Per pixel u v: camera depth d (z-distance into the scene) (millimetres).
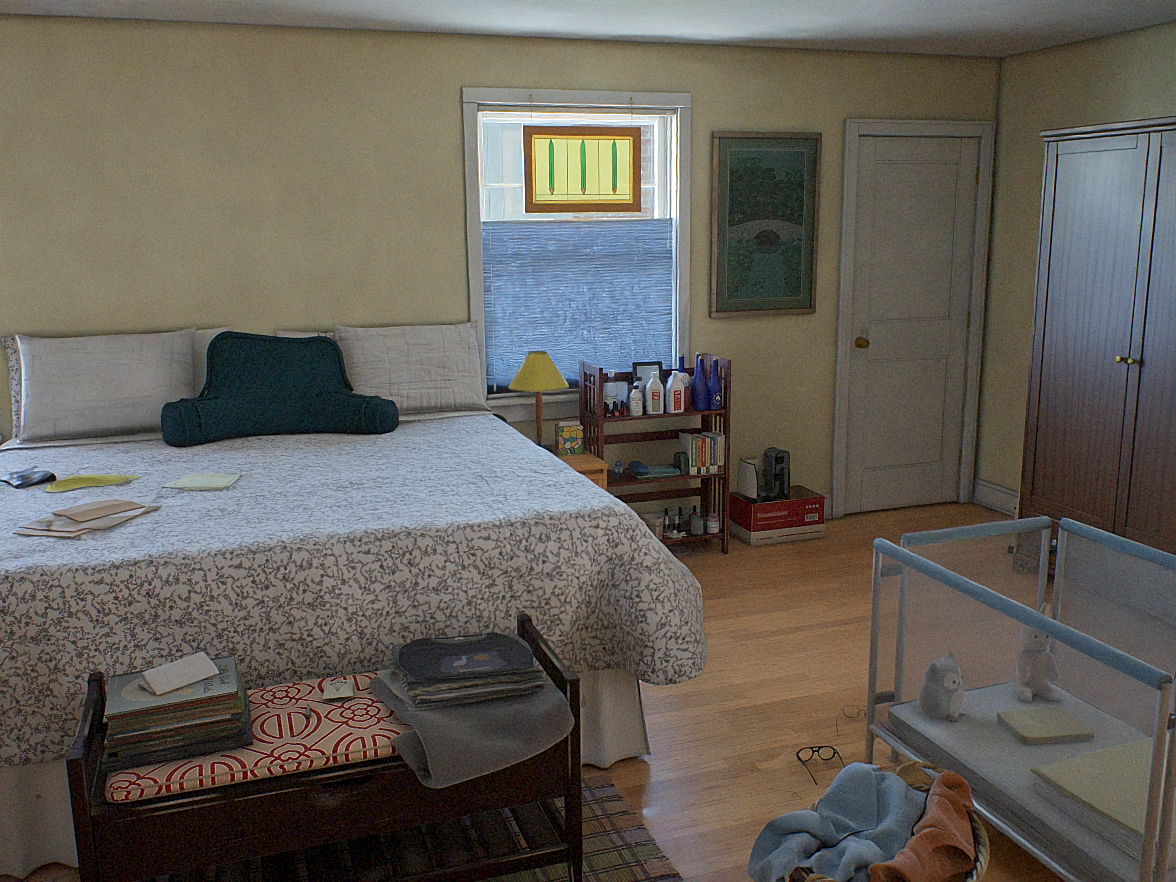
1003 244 5727
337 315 4748
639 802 3021
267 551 2771
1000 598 2576
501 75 4788
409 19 4340
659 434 5285
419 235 4801
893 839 2358
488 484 3403
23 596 2571
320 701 2590
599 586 3065
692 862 2738
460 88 4740
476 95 4750
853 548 5284
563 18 4361
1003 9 4287
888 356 5751
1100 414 4402
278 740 2407
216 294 4564
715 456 5117
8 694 2591
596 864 2721
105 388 4163
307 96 4536
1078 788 2551
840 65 5332
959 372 5926
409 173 4736
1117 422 4314
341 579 2801
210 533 2889
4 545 2813
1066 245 4505
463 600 2928
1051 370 4643
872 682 3140
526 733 2454
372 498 3227
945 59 5523
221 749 2362
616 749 3223
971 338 5884
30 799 2692
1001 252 5746
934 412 5929
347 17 4280
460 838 2631
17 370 4274
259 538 2828
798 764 3219
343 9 4116
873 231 5576
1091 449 4463
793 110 5294
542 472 3551
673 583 3072
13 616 2561
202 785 2274
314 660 2811
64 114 4249
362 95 4608
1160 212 4047
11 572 2600
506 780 2496
